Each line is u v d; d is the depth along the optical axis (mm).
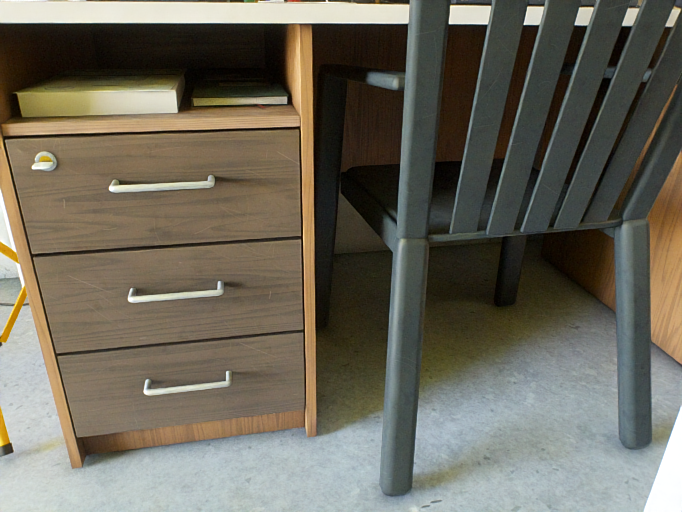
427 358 1285
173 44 1321
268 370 958
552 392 1175
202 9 693
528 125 741
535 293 1582
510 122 1560
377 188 1053
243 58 1365
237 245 853
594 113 1499
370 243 1830
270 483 944
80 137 744
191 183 766
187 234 829
